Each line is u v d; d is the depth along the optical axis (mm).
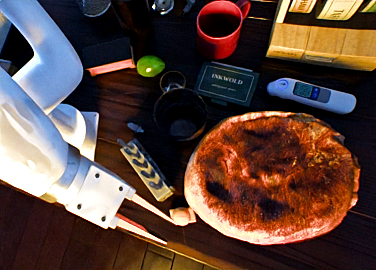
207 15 645
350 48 562
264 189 497
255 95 638
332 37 574
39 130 316
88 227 1594
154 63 671
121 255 1514
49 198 386
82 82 763
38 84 466
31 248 1656
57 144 327
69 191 386
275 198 488
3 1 409
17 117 306
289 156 495
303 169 483
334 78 603
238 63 663
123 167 681
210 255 592
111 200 414
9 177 316
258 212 481
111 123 714
